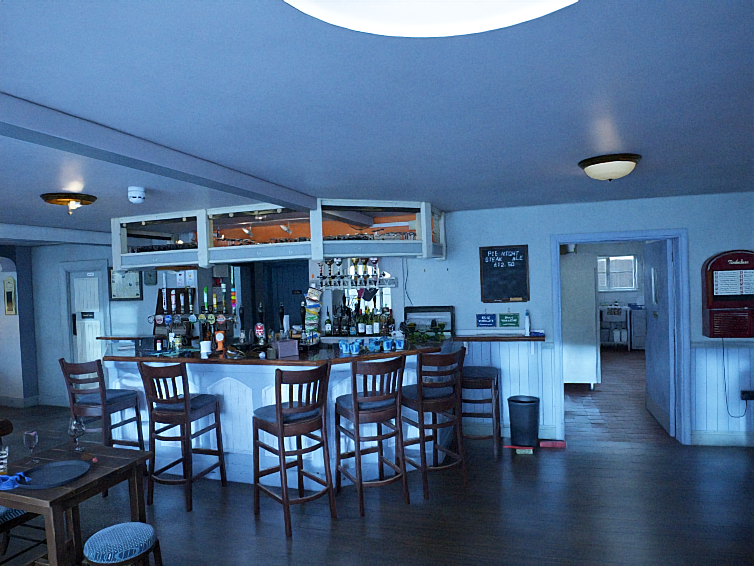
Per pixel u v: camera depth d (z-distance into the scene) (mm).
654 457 4333
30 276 7165
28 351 7092
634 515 3322
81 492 2437
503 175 3363
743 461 4100
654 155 2872
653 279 5422
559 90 1787
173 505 3770
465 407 5243
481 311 5164
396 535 3233
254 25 1249
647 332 5728
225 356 4328
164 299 5144
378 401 3714
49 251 7058
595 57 1507
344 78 1620
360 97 1801
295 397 4054
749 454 4242
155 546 2480
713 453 4329
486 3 415
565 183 3747
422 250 4475
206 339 6384
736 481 3726
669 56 1502
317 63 1496
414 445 4366
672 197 4593
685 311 4569
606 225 4778
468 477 4129
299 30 1287
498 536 3160
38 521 3510
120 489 4085
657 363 5299
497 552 2973
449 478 4127
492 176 3387
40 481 2408
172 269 5810
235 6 1155
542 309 4980
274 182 3312
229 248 4292
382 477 4099
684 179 3699
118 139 2044
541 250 4968
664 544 2935
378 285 5384
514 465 4340
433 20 431
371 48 1410
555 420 4968
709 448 4456
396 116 2035
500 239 5087
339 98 1803
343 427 4091
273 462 4113
